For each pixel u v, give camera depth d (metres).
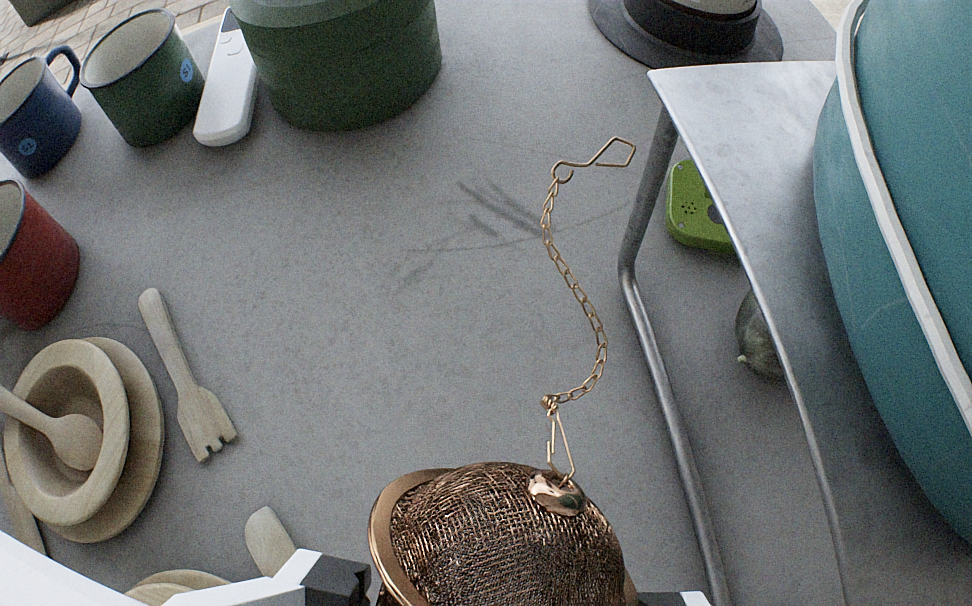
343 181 0.365
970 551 0.117
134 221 0.366
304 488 0.288
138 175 0.383
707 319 0.314
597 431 0.293
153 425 0.292
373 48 0.321
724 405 0.294
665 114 0.203
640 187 0.249
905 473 0.131
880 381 0.127
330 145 0.378
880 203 0.109
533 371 0.308
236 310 0.332
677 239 0.331
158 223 0.363
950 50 0.076
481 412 0.301
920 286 0.099
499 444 0.293
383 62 0.335
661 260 0.330
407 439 0.297
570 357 0.310
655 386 0.293
